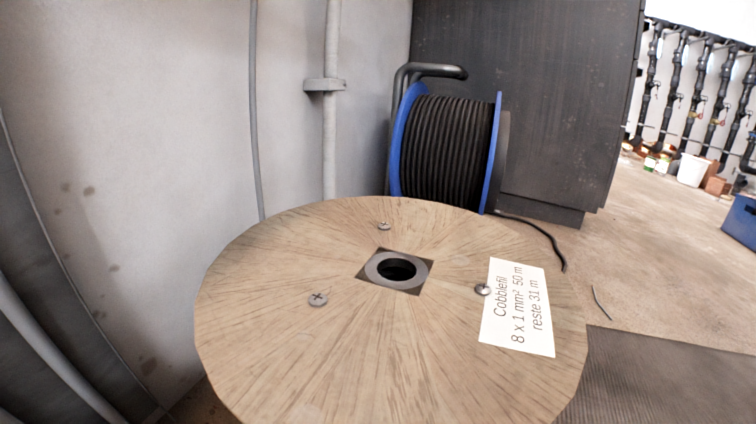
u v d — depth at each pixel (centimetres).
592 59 49.3
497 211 72.6
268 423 8.7
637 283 44.6
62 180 11.3
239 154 27.0
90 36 10.4
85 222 13.3
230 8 19.7
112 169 14.6
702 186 167.7
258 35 24.1
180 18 15.8
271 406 9.4
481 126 41.1
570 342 12.8
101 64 11.7
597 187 60.6
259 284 16.6
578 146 59.2
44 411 9.8
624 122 51.6
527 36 53.7
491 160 38.1
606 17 43.4
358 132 51.7
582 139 58.0
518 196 71.8
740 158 230.7
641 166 219.5
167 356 21.1
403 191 50.1
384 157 67.3
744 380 20.0
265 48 25.6
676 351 27.4
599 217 77.2
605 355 29.4
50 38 8.4
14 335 8.7
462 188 44.1
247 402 9.4
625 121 51.4
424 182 46.4
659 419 19.3
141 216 17.7
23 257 9.3
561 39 50.6
